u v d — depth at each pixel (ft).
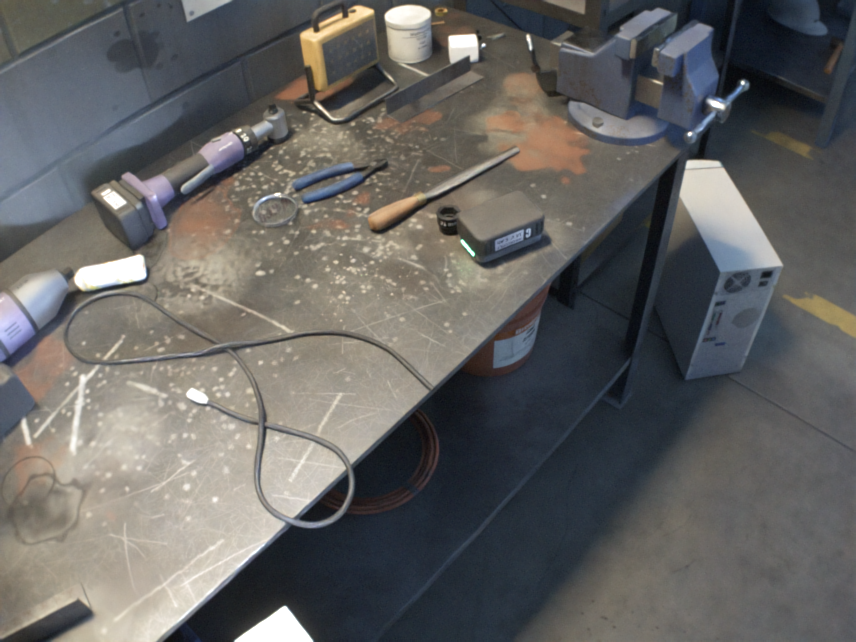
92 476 2.758
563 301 6.852
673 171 4.700
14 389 2.859
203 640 4.508
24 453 2.838
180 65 4.001
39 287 3.182
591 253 7.133
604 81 3.961
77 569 2.484
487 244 3.301
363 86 4.596
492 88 4.502
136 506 2.664
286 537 5.016
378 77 4.664
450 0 5.507
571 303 6.880
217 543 2.555
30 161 3.550
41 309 3.188
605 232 7.192
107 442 2.867
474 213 3.398
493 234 3.296
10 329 3.081
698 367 6.395
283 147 4.180
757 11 10.299
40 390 3.064
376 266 3.472
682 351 6.492
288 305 3.333
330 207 3.785
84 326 3.314
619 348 5.997
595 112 4.102
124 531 2.592
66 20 3.312
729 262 5.554
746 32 9.787
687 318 6.291
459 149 4.070
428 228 3.634
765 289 5.704
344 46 4.171
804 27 9.878
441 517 5.073
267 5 4.248
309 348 3.156
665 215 4.787
